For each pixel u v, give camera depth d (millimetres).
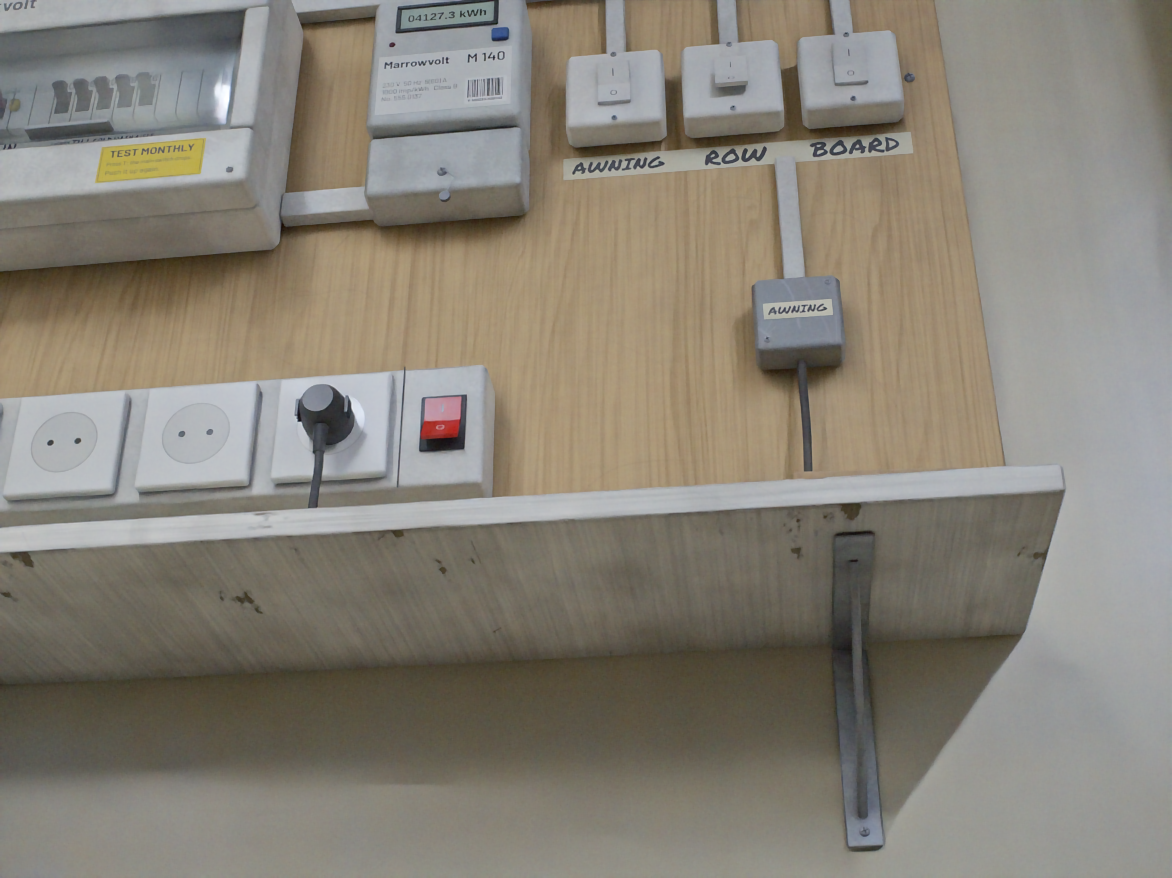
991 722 1068
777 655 1109
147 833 1098
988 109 1320
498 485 1179
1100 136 1294
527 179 1297
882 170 1279
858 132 1300
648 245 1269
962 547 978
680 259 1259
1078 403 1178
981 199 1277
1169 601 1095
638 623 1072
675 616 1063
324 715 1126
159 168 1244
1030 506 933
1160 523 1124
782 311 1185
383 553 981
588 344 1230
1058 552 1122
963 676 1086
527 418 1204
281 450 1154
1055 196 1270
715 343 1217
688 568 1001
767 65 1307
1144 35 1340
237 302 1288
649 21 1386
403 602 1041
